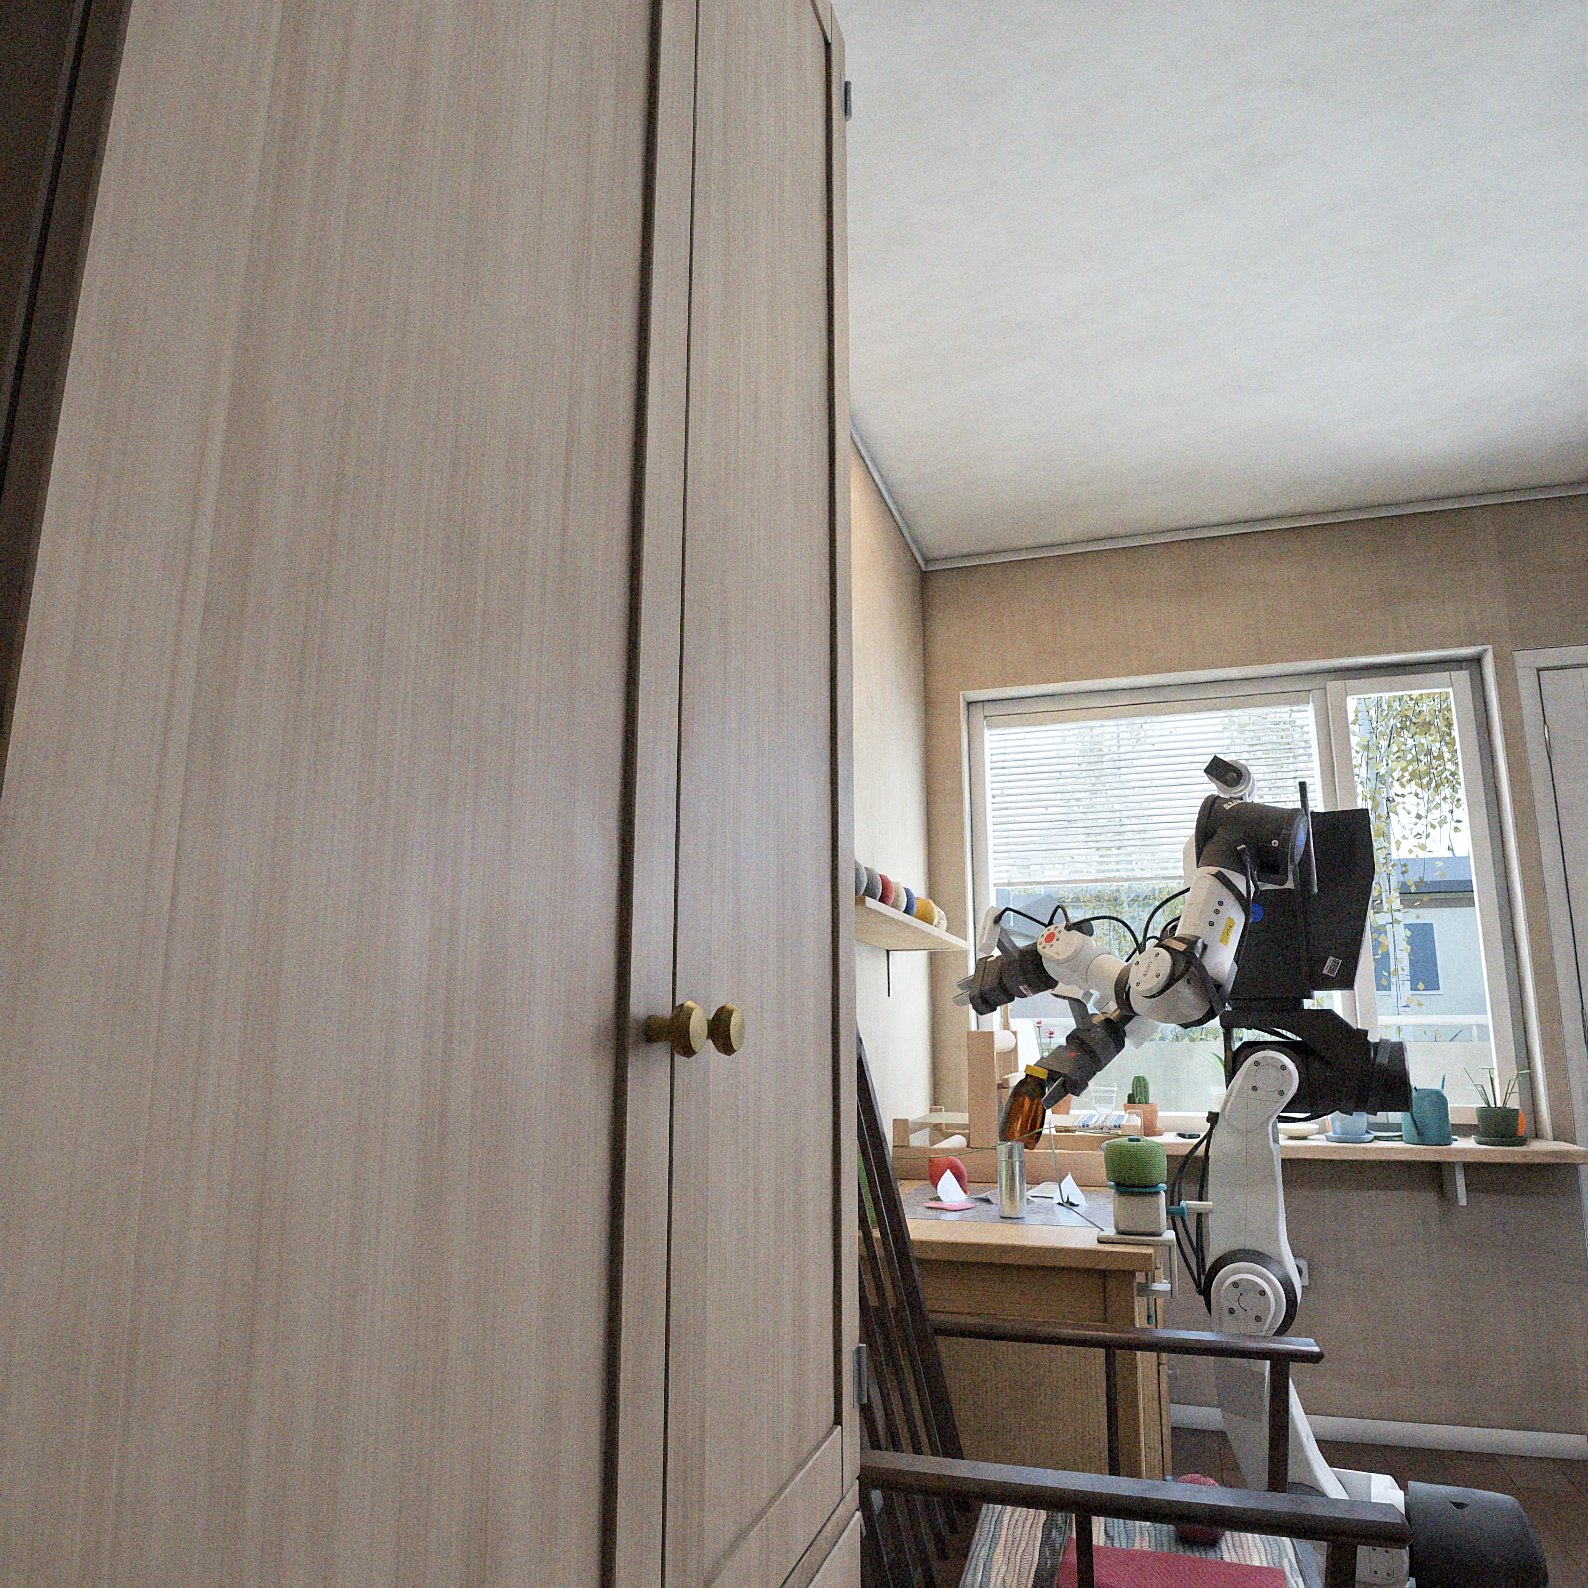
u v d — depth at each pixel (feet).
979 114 6.097
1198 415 9.126
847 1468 2.900
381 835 1.324
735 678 2.519
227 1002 1.086
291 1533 1.112
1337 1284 9.565
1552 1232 9.145
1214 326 7.954
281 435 1.202
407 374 1.424
